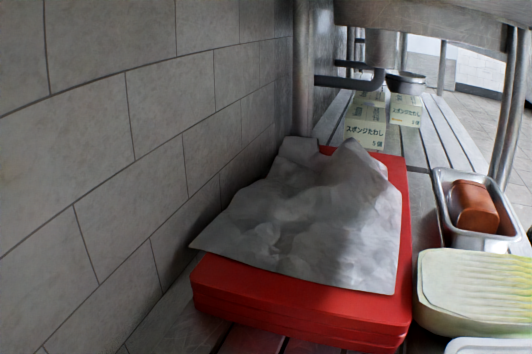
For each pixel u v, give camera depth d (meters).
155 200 0.413
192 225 0.515
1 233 0.202
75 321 0.288
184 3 0.391
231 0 0.510
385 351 0.348
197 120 0.483
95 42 0.270
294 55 0.766
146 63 0.350
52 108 0.240
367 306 0.355
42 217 0.245
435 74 2.985
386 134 1.068
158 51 0.366
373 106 1.072
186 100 0.445
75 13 0.236
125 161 0.348
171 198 0.448
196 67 0.453
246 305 0.386
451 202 0.588
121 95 0.323
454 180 0.667
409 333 0.379
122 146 0.339
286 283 0.395
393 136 1.052
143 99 0.359
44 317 0.247
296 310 0.363
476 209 0.505
